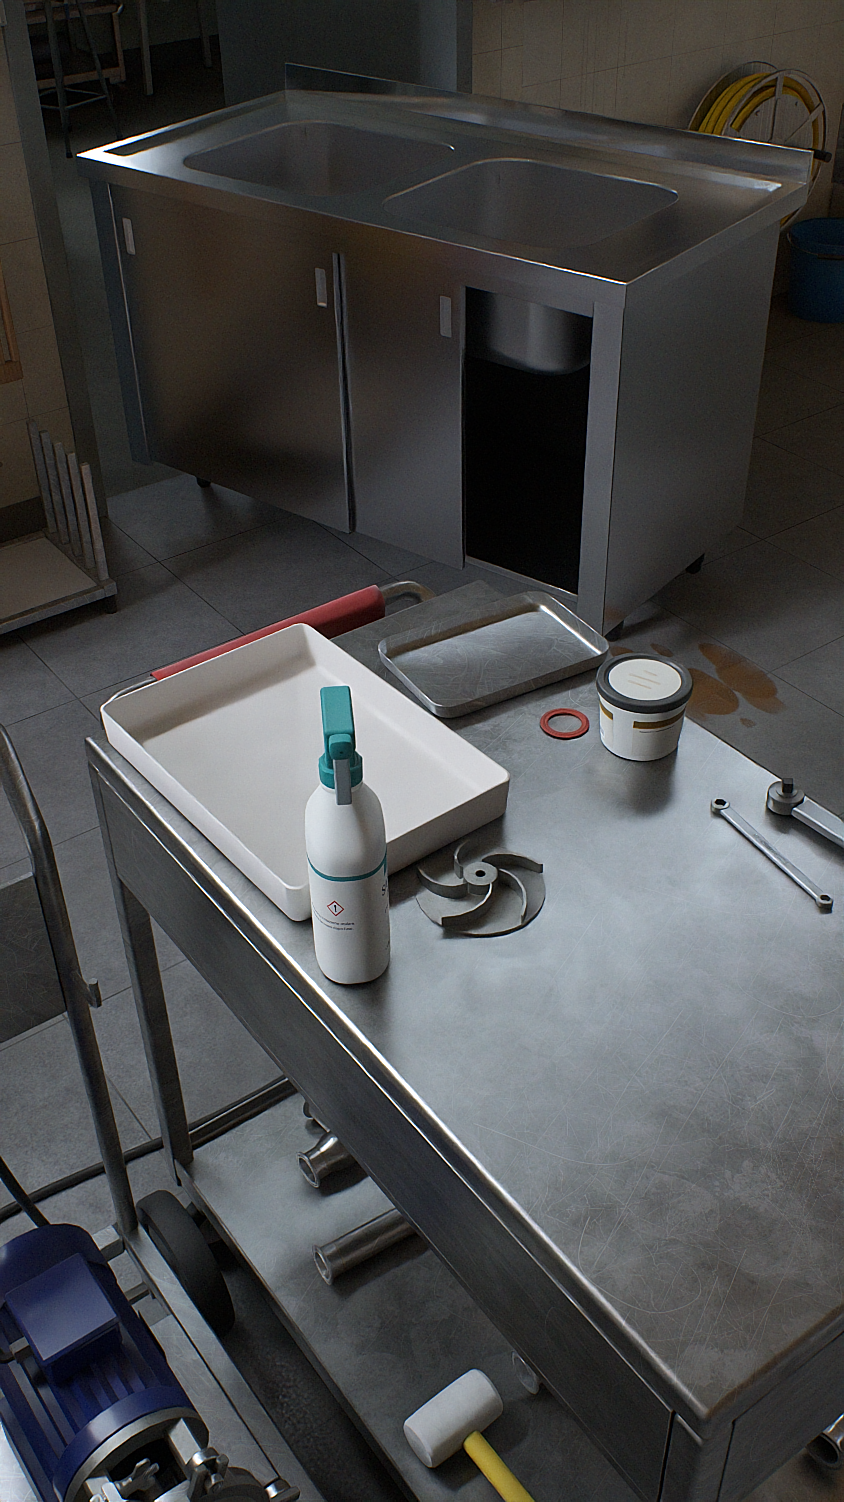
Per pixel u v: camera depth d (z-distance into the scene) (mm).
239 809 1390
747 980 1205
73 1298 1461
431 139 3277
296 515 3636
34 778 2815
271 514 3643
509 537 3227
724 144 2985
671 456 2903
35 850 1438
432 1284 1756
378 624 1650
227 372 3261
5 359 3313
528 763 1442
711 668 3064
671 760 1441
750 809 1379
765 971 1213
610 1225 1023
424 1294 1745
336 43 4080
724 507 3210
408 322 2886
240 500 3705
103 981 2385
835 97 4477
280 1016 1300
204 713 1515
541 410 3518
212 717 1509
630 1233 1017
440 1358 1680
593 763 1440
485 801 1345
